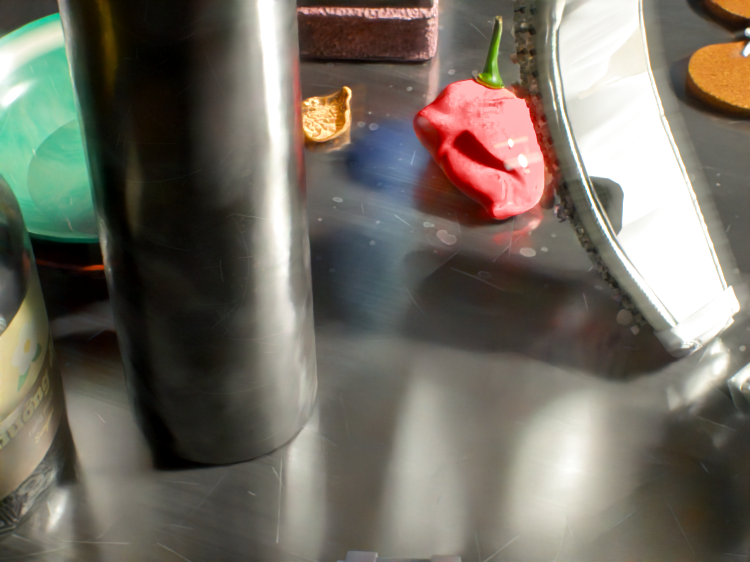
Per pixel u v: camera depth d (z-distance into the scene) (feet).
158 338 1.506
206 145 1.331
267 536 1.575
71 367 1.710
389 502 1.600
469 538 1.572
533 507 1.595
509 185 1.827
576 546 1.565
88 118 1.352
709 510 1.591
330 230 1.837
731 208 1.857
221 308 1.468
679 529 1.577
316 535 1.575
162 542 1.570
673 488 1.608
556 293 1.775
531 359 1.716
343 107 1.954
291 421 1.631
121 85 1.291
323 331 1.741
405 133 1.938
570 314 1.755
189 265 1.426
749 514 1.587
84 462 1.631
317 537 1.574
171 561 1.556
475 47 2.039
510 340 1.732
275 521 1.586
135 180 1.364
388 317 1.754
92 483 1.615
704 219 1.846
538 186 1.840
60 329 1.744
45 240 1.662
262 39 1.290
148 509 1.595
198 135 1.321
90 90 1.320
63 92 1.888
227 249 1.419
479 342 1.731
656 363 1.711
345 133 1.939
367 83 1.996
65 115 1.883
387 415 1.669
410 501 1.601
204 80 1.284
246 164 1.363
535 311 1.758
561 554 1.560
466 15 2.080
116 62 1.275
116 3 1.231
